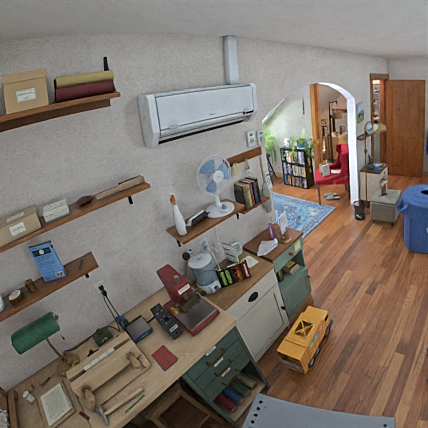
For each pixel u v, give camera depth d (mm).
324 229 3486
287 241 1951
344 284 2456
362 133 4100
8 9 236
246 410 1083
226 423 947
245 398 1129
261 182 2088
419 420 1090
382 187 3589
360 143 4056
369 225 3581
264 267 1641
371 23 1576
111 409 376
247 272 1510
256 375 1271
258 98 1983
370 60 4170
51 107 540
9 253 377
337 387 1364
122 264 964
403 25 1641
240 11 1055
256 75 1932
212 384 875
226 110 1485
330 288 2395
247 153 1898
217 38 1530
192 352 827
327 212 3935
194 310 1034
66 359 442
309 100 4599
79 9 492
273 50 2077
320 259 2851
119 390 480
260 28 1494
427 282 2437
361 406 1219
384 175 4371
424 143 5170
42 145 594
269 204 2091
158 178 1225
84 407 316
